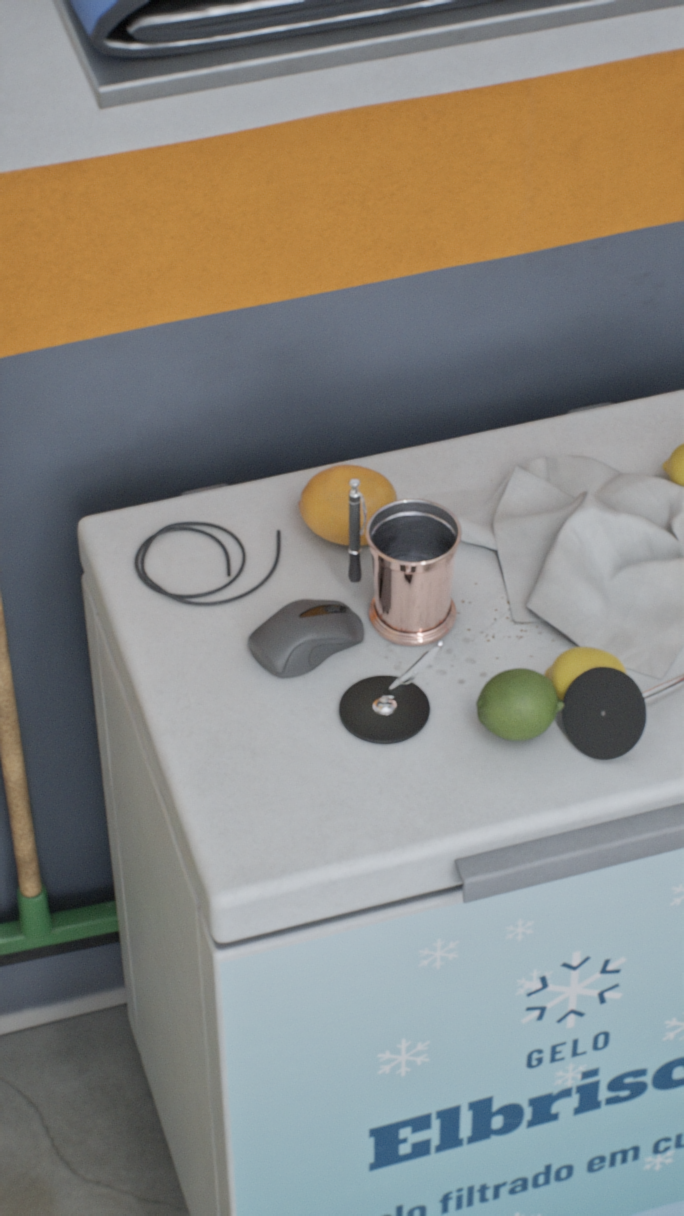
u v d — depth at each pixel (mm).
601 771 2280
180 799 2258
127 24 1853
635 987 2458
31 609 2679
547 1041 2474
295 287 2502
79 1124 3044
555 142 2480
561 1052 2494
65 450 2550
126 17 1858
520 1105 2534
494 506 2507
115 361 2495
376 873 2217
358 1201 2560
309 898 2212
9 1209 2964
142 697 2343
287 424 2616
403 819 2241
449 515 2355
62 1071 3096
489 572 2452
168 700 2337
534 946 2364
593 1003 2455
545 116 2456
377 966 2312
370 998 2341
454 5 1913
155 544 2477
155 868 2490
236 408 2582
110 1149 3021
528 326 2627
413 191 2468
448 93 2404
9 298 2407
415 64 2371
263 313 2511
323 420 2628
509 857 2238
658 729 2314
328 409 2620
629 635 2393
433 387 2643
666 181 2555
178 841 2288
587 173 2518
